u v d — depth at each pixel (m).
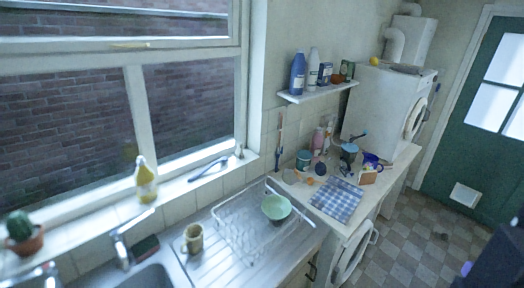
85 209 0.903
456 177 2.486
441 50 2.314
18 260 0.731
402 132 1.604
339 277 1.343
